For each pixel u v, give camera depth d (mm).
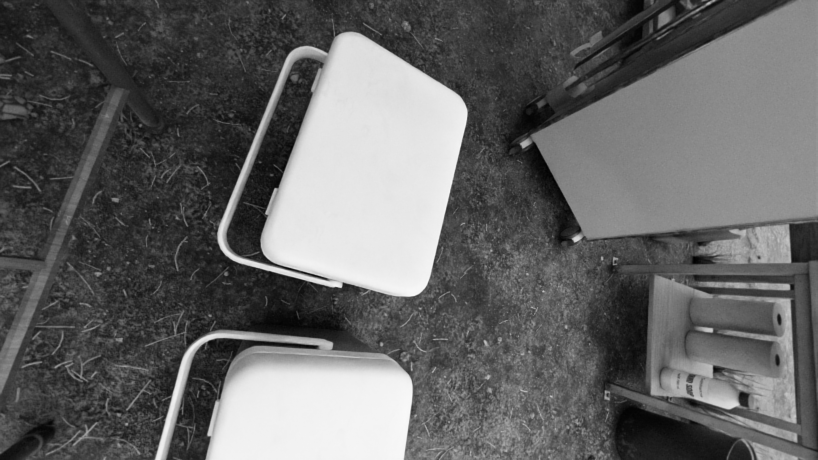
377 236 443
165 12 641
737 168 652
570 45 1246
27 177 531
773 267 840
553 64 1186
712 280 1459
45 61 553
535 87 1129
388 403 428
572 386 1076
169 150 623
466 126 968
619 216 909
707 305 1159
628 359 1229
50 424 518
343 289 753
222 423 344
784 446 751
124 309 571
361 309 768
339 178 426
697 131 665
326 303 732
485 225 968
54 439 518
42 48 553
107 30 596
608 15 1388
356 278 426
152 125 584
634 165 797
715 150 661
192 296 619
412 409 805
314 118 418
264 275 679
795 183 602
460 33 991
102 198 571
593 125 813
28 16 549
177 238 616
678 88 646
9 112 524
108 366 555
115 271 570
